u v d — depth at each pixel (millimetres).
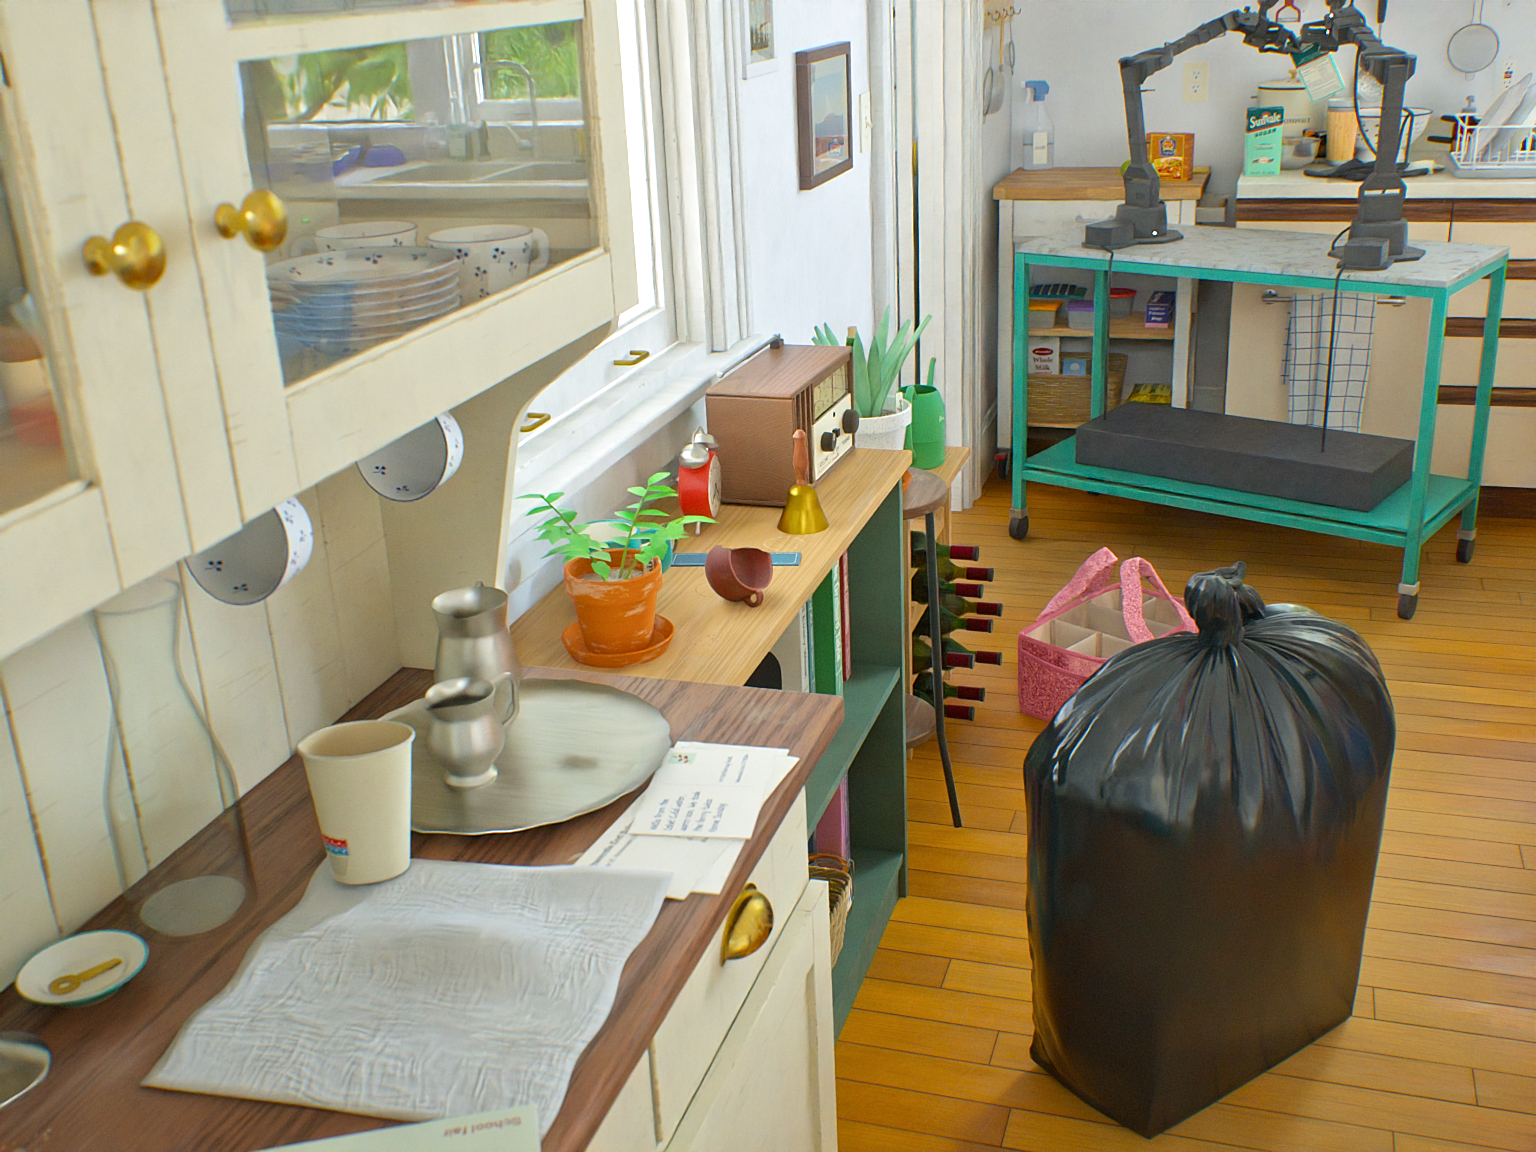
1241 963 2131
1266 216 4242
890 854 2742
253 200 866
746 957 1436
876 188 3414
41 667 1174
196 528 882
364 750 1303
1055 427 5268
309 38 956
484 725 1387
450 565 1604
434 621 1635
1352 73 4641
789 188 2863
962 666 3195
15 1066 1059
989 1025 2441
